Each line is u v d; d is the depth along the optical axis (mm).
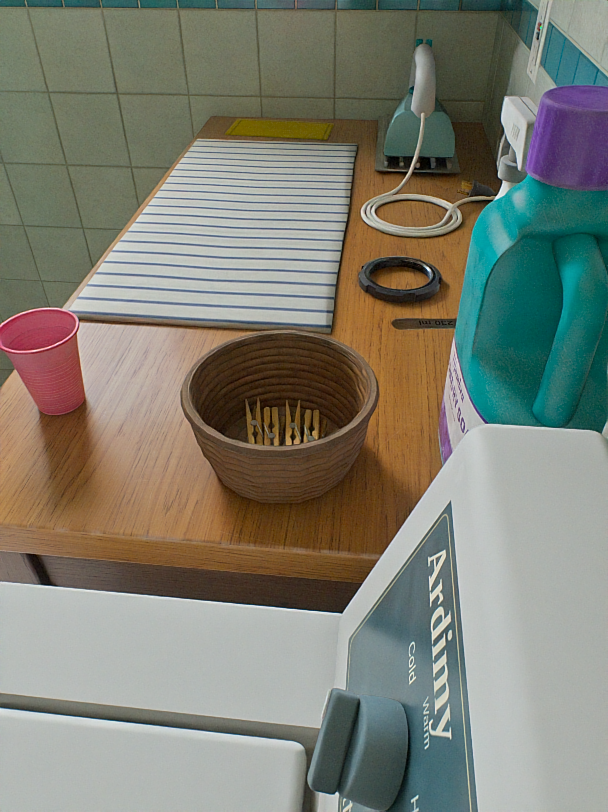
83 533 477
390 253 822
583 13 650
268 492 474
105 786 300
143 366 636
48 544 490
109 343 668
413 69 1110
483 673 195
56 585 585
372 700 240
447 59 1204
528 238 365
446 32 1176
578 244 348
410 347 658
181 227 876
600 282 335
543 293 387
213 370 524
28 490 508
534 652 188
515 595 203
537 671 184
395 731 228
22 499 501
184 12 1201
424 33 1181
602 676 182
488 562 217
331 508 491
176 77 1278
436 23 1168
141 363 640
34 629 370
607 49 572
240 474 462
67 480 516
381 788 222
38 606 382
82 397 589
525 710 176
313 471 458
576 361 354
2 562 551
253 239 847
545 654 188
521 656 188
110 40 1247
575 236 352
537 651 188
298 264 789
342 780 232
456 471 266
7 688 343
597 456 251
